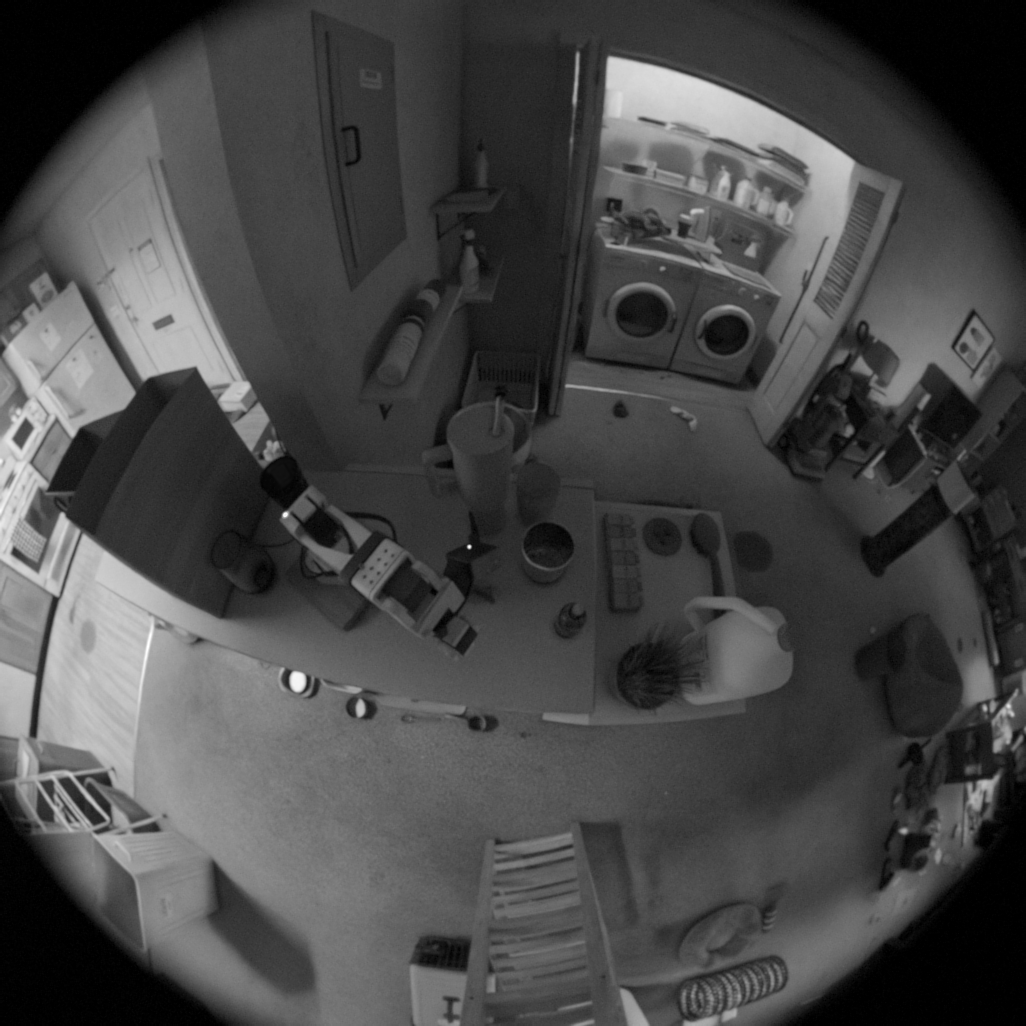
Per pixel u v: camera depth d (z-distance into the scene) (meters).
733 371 2.254
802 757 1.070
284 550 0.599
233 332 0.398
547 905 0.590
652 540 0.739
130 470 0.298
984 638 1.098
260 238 0.302
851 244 0.929
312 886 0.755
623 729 1.233
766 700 1.250
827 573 1.574
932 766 0.729
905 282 0.902
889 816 0.681
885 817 0.690
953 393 1.134
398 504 0.658
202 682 1.186
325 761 1.106
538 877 0.649
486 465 0.453
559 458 1.906
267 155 0.224
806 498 1.842
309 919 0.632
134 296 1.289
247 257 0.298
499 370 2.060
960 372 1.093
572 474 1.855
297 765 1.075
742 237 1.818
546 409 2.096
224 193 0.207
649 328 2.113
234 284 0.328
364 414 0.769
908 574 1.542
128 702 1.002
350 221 0.489
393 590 0.296
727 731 1.195
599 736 1.221
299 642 0.515
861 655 1.252
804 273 1.424
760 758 1.107
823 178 0.928
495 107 0.830
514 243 1.457
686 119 1.160
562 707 0.487
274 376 0.481
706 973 0.434
